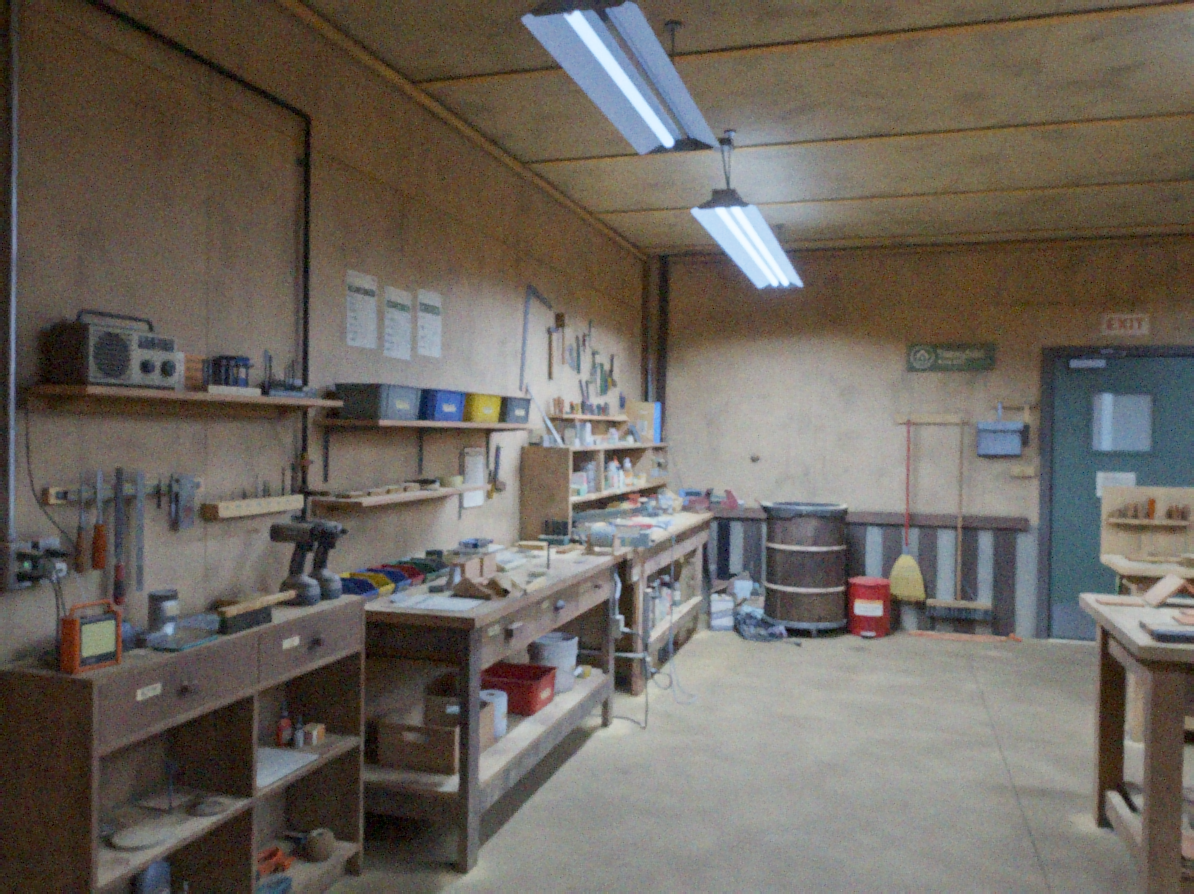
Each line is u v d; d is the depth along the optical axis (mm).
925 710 5124
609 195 5800
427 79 3913
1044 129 4443
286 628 2735
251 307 3017
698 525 6911
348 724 3144
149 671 2229
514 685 4033
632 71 2850
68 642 2112
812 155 4908
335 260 3467
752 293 7563
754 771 4165
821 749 4467
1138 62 3635
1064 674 5943
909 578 7129
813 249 7411
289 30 3181
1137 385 6771
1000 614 7026
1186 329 6675
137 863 2209
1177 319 6691
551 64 3735
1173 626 2993
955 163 5017
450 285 4371
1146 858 2927
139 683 2200
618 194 5772
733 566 7623
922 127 4438
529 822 3592
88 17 2390
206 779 2648
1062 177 5260
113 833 2365
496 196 4860
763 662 6146
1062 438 6916
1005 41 3459
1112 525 5005
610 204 6030
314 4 3233
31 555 2151
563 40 2571
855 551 7327
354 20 3356
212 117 2830
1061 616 6925
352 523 3606
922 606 7186
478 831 3241
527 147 4837
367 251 3676
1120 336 6797
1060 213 6107
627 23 2489
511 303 5075
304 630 2820
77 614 2388
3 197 2170
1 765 2147
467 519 4590
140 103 2559
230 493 2935
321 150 3370
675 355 7750
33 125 2243
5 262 2178
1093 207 5936
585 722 4831
